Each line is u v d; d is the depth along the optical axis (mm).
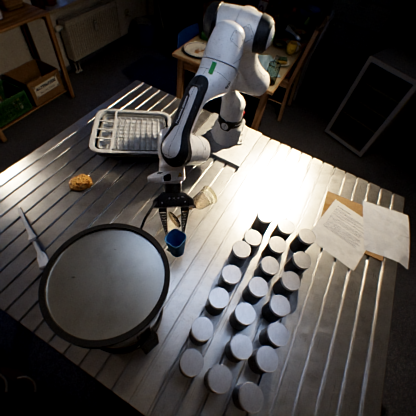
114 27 3308
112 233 673
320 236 1139
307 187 1297
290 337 900
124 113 1369
